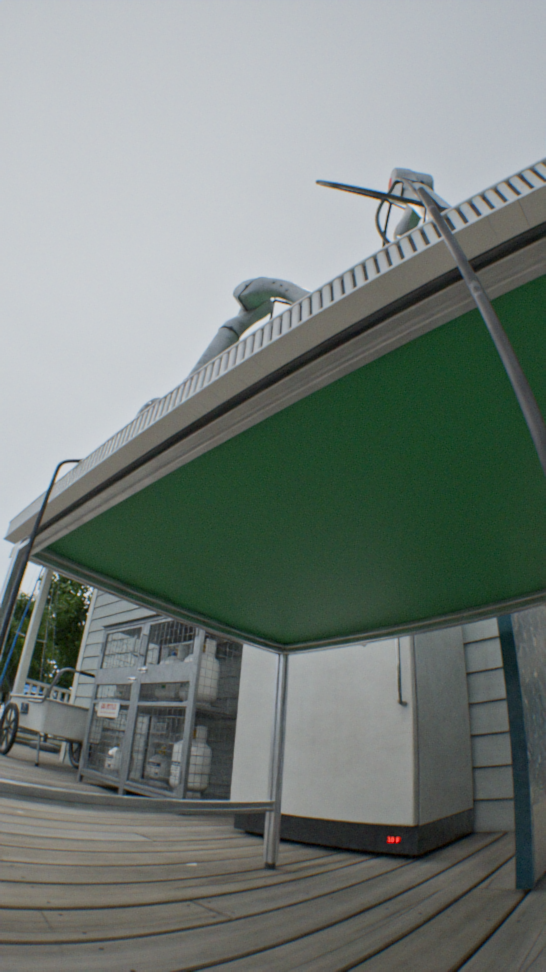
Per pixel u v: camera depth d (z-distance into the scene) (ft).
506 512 2.272
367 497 2.239
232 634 4.218
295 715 5.541
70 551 3.087
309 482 2.164
